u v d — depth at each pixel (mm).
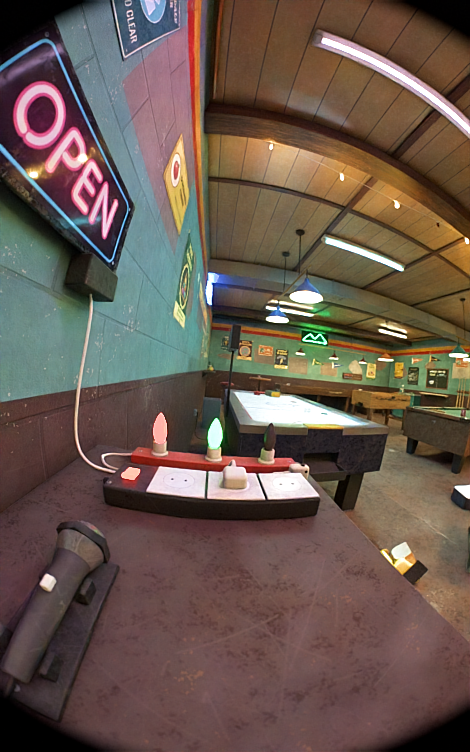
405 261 2139
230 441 1746
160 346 1025
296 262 2854
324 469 1329
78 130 135
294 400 2925
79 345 366
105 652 56
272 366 6843
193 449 2772
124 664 52
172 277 1051
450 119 333
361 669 53
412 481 1954
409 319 3517
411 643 60
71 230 231
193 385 2879
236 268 2950
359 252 2122
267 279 3012
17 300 187
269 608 132
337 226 1875
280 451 1308
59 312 287
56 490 241
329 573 174
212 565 186
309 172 1239
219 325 6600
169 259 928
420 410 2715
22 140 71
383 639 75
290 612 126
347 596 137
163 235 761
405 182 933
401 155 792
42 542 138
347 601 130
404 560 747
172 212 789
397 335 5572
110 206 311
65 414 330
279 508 285
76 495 249
